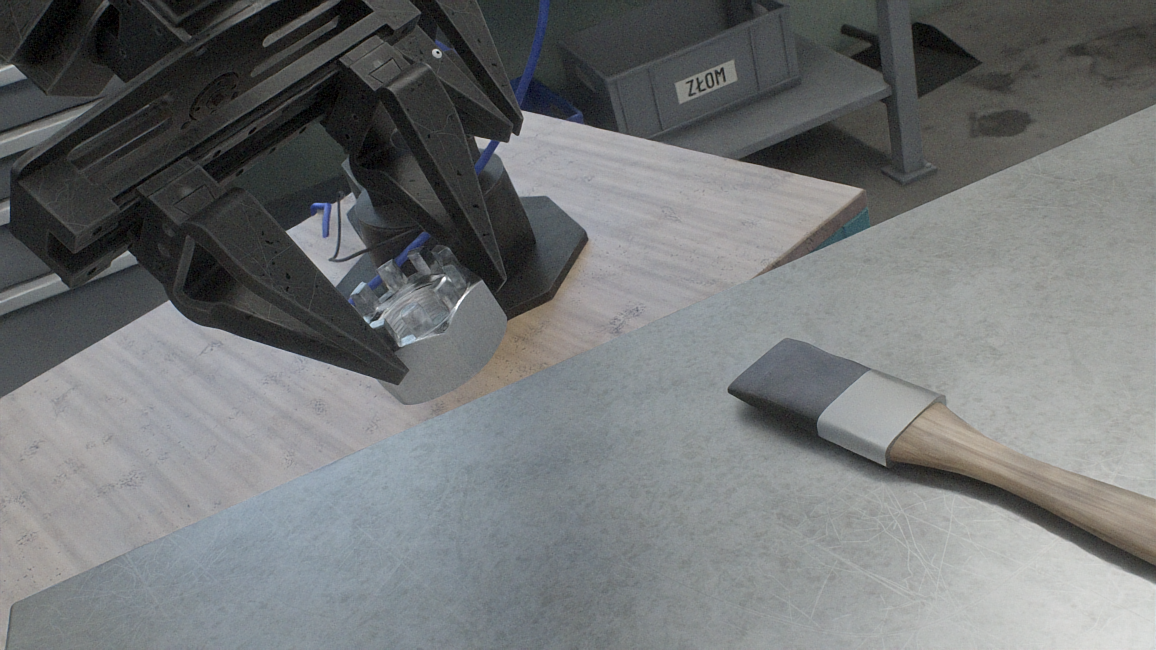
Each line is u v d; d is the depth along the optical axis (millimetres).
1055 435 441
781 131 2212
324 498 523
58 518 806
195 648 466
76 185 330
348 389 844
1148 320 481
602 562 445
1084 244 533
